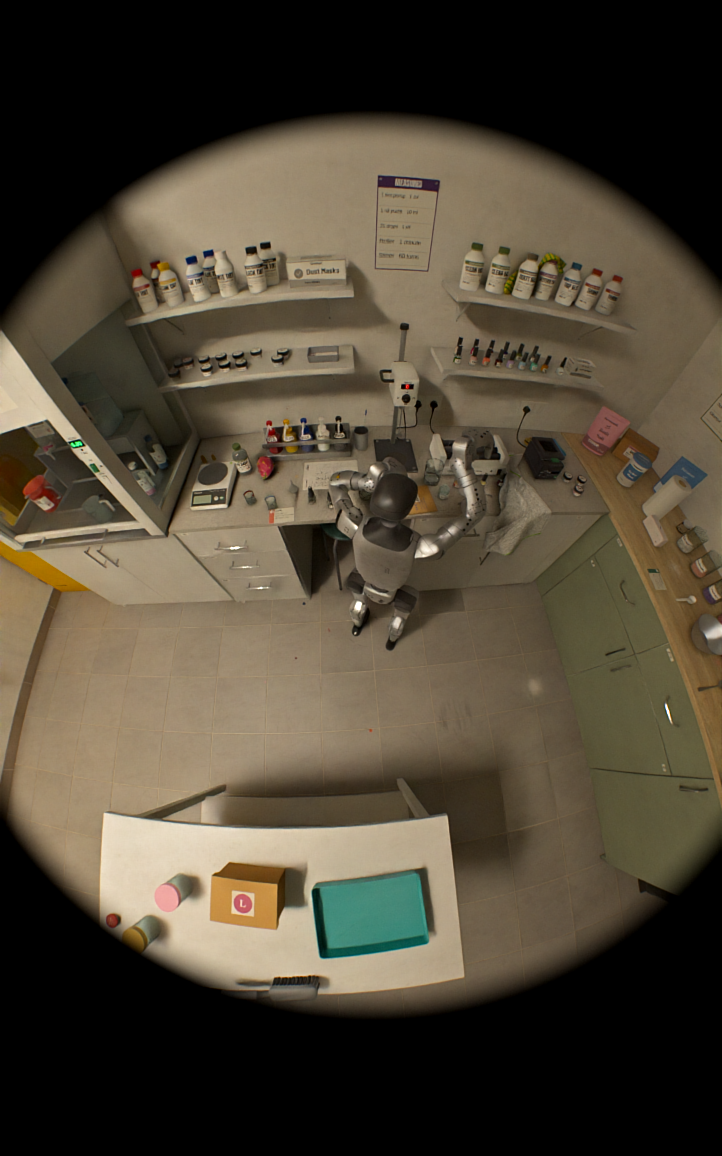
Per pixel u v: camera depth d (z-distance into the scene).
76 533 1.075
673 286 0.833
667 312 0.934
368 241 0.803
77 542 1.044
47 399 0.560
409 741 1.567
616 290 0.816
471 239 0.798
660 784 0.941
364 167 0.607
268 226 0.728
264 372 1.005
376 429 1.487
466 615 1.951
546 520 1.296
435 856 0.680
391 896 0.623
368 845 0.694
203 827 0.688
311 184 0.637
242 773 1.444
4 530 0.980
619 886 1.114
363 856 0.679
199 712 1.589
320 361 1.036
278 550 1.379
